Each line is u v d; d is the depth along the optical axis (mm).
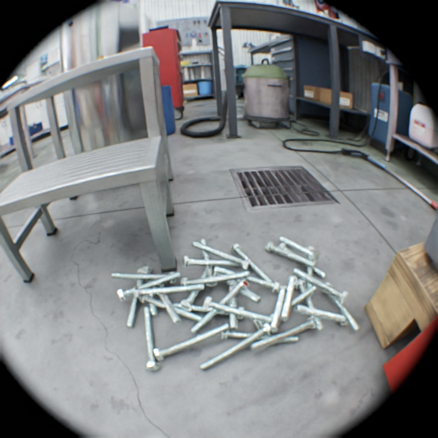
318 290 380
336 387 222
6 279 419
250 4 738
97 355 293
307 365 266
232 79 1035
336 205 608
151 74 398
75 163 397
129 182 331
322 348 284
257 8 754
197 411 225
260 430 191
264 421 202
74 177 327
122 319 357
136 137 841
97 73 419
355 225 525
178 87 1672
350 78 1503
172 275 405
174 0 2403
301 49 1416
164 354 292
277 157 940
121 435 179
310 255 406
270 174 824
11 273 439
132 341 322
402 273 229
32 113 2805
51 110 553
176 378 270
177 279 433
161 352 292
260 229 542
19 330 301
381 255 424
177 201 676
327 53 1412
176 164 931
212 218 592
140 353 304
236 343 316
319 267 426
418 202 601
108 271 455
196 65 3129
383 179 759
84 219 636
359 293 355
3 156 3151
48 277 437
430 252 200
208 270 414
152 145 420
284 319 295
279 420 200
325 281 395
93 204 710
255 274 430
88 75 402
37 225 635
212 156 980
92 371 266
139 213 637
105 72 447
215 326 344
